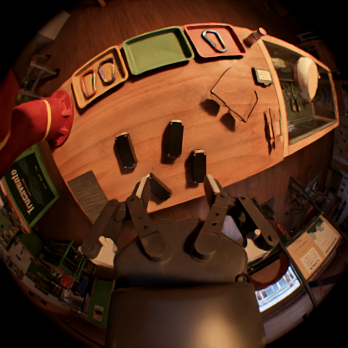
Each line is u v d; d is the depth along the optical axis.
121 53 0.228
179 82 0.287
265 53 0.230
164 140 0.348
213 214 0.080
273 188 1.638
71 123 0.284
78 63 0.744
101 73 0.238
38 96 0.644
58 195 1.353
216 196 0.105
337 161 1.356
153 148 0.354
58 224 1.647
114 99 0.287
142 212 0.084
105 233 0.074
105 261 0.056
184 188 0.412
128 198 0.105
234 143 0.365
